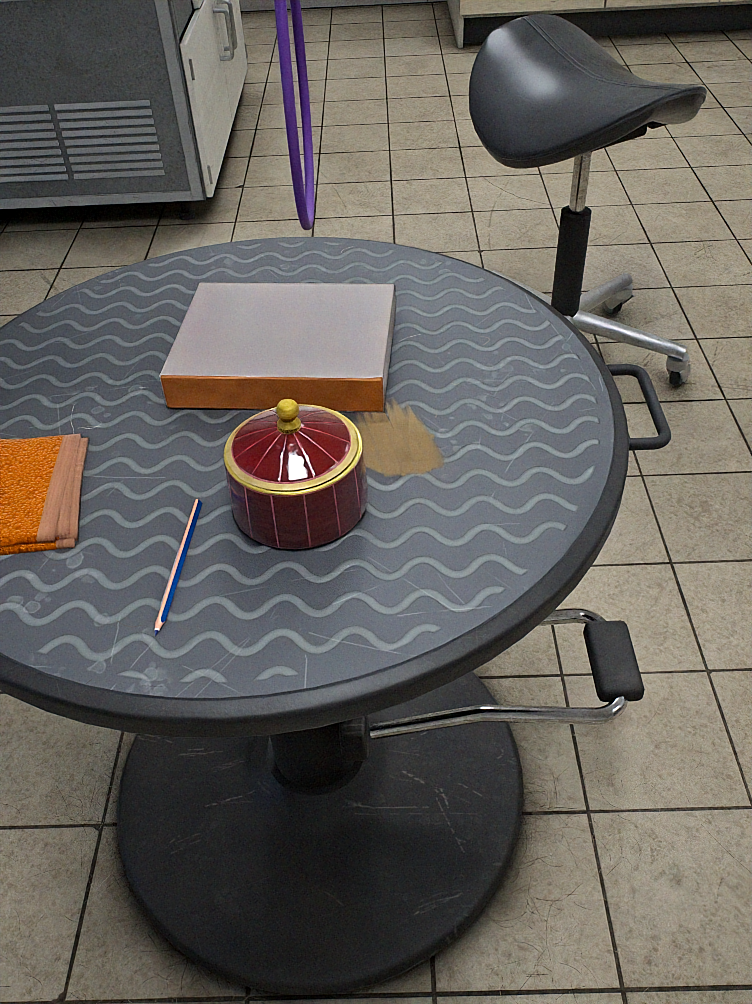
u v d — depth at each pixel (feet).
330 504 1.968
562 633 4.344
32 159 7.195
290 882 3.399
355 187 8.024
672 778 3.772
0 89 6.823
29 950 3.380
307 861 3.445
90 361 2.619
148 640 1.866
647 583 4.548
